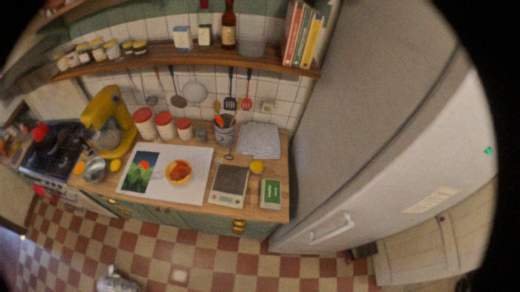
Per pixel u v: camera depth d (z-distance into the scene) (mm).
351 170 477
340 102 564
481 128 143
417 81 222
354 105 472
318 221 666
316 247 1196
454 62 120
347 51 490
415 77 225
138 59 594
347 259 1549
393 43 266
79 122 1155
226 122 1041
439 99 175
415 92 233
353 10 399
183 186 904
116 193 882
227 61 582
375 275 1445
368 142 402
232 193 881
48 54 643
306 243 1073
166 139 1064
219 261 1548
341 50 532
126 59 604
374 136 377
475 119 140
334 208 552
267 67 586
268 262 1560
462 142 194
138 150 1004
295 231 915
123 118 1000
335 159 585
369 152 396
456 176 285
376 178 364
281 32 648
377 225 666
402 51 244
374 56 350
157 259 1514
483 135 150
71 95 940
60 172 949
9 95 672
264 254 1597
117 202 1128
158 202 874
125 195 880
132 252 1520
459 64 110
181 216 1190
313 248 1242
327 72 672
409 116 262
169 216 1212
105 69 603
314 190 745
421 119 225
